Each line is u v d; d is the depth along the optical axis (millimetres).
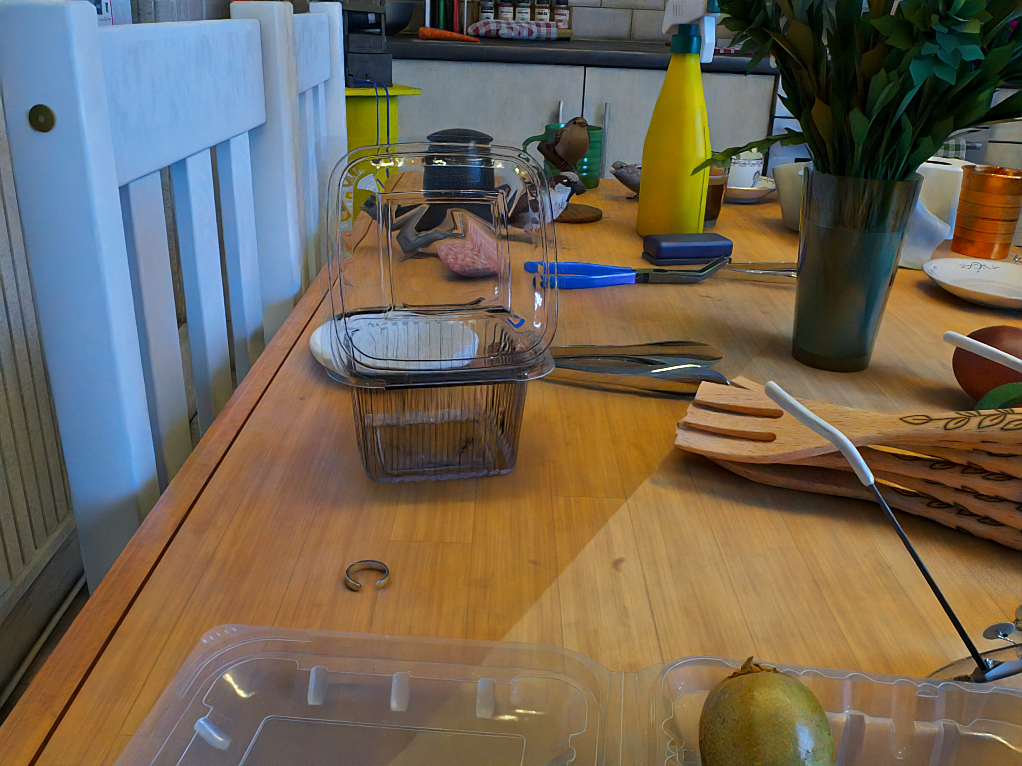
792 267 964
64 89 439
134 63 534
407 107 2371
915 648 398
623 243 1068
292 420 590
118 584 425
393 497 504
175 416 625
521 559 453
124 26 521
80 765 319
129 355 509
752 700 283
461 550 458
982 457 473
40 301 482
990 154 2457
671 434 593
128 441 513
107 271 478
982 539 485
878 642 401
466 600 420
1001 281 956
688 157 1011
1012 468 463
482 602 419
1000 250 1073
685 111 1006
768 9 667
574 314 815
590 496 514
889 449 584
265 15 777
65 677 365
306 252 1034
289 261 860
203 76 648
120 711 344
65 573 1600
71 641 387
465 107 2375
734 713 284
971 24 531
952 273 962
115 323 490
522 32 2507
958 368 648
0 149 1179
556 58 2316
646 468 548
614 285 905
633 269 922
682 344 694
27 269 1273
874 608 425
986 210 1057
